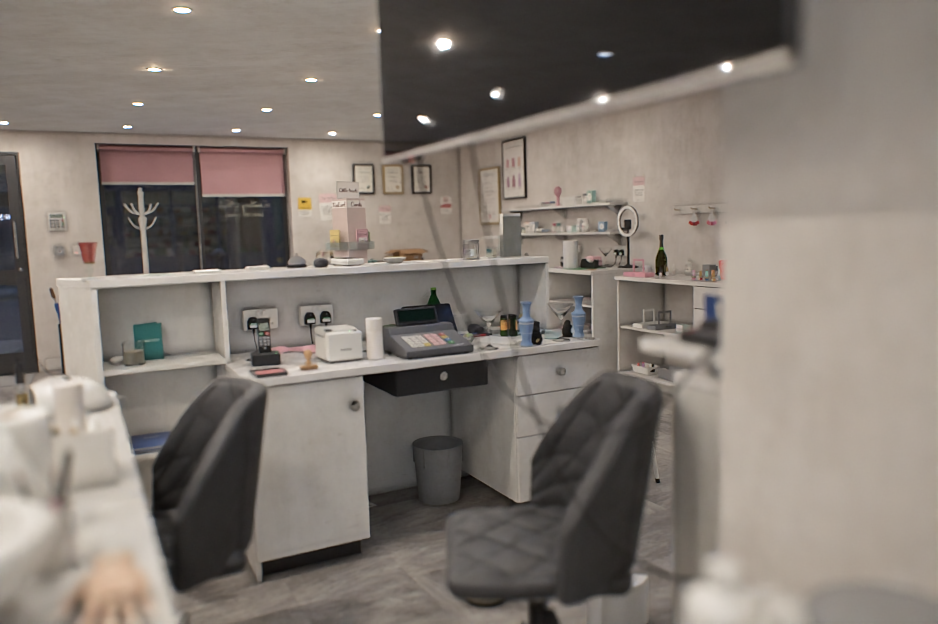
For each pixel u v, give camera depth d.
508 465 3.264
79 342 2.827
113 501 1.453
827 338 1.090
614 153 6.508
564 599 1.634
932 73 0.930
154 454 2.877
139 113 6.219
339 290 3.424
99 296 2.967
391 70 1.824
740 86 1.194
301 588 2.673
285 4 3.369
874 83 0.997
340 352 2.913
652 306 6.002
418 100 1.699
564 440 2.104
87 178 7.258
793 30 0.825
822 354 1.099
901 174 0.974
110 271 7.540
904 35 0.957
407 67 1.739
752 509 1.239
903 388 0.994
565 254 6.281
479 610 2.483
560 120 1.227
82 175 7.236
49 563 1.129
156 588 1.088
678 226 5.888
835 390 1.085
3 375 7.077
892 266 0.994
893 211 0.987
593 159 6.774
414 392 2.932
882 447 1.027
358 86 5.333
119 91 5.259
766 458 1.205
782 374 1.165
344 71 4.818
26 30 3.664
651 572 2.717
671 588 2.594
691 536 1.841
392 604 2.540
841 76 1.038
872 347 1.029
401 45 1.760
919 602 0.855
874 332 1.024
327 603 2.560
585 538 1.624
